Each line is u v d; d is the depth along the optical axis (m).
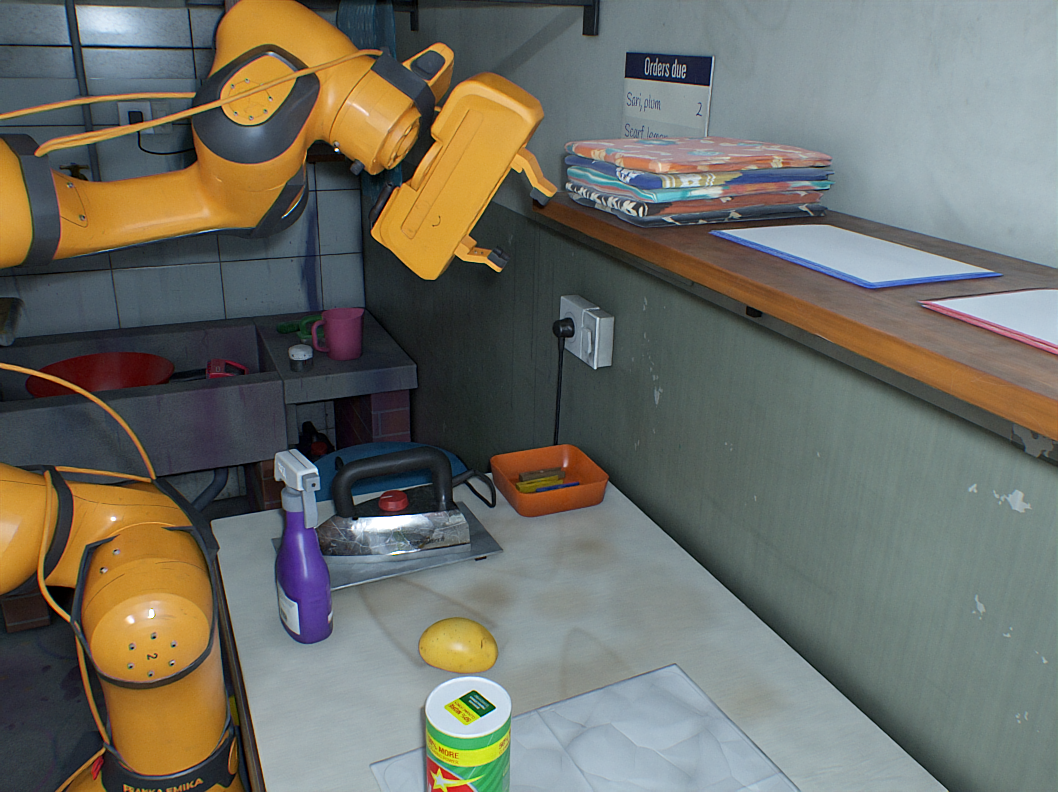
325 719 0.926
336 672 0.994
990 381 0.469
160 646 0.745
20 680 2.146
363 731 0.911
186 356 2.685
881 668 0.943
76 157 2.465
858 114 0.875
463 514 1.303
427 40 2.033
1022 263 0.714
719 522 1.189
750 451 1.106
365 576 1.149
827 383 0.964
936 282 0.650
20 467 0.812
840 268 0.670
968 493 0.811
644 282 1.288
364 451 1.930
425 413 2.442
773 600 1.101
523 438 1.799
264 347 2.601
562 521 1.315
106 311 2.635
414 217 0.849
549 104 1.499
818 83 0.920
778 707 0.959
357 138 0.797
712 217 0.834
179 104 2.520
